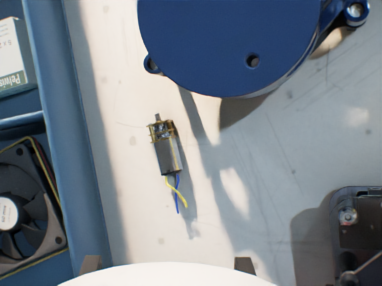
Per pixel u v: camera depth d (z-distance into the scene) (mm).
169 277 84
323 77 218
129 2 243
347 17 182
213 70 174
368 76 213
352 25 189
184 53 176
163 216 245
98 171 254
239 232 234
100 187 255
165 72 179
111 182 253
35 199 248
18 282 269
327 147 220
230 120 232
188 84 177
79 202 232
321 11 167
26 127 261
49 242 244
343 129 217
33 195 256
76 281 89
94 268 115
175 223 244
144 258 250
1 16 260
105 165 253
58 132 225
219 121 234
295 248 227
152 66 209
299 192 225
